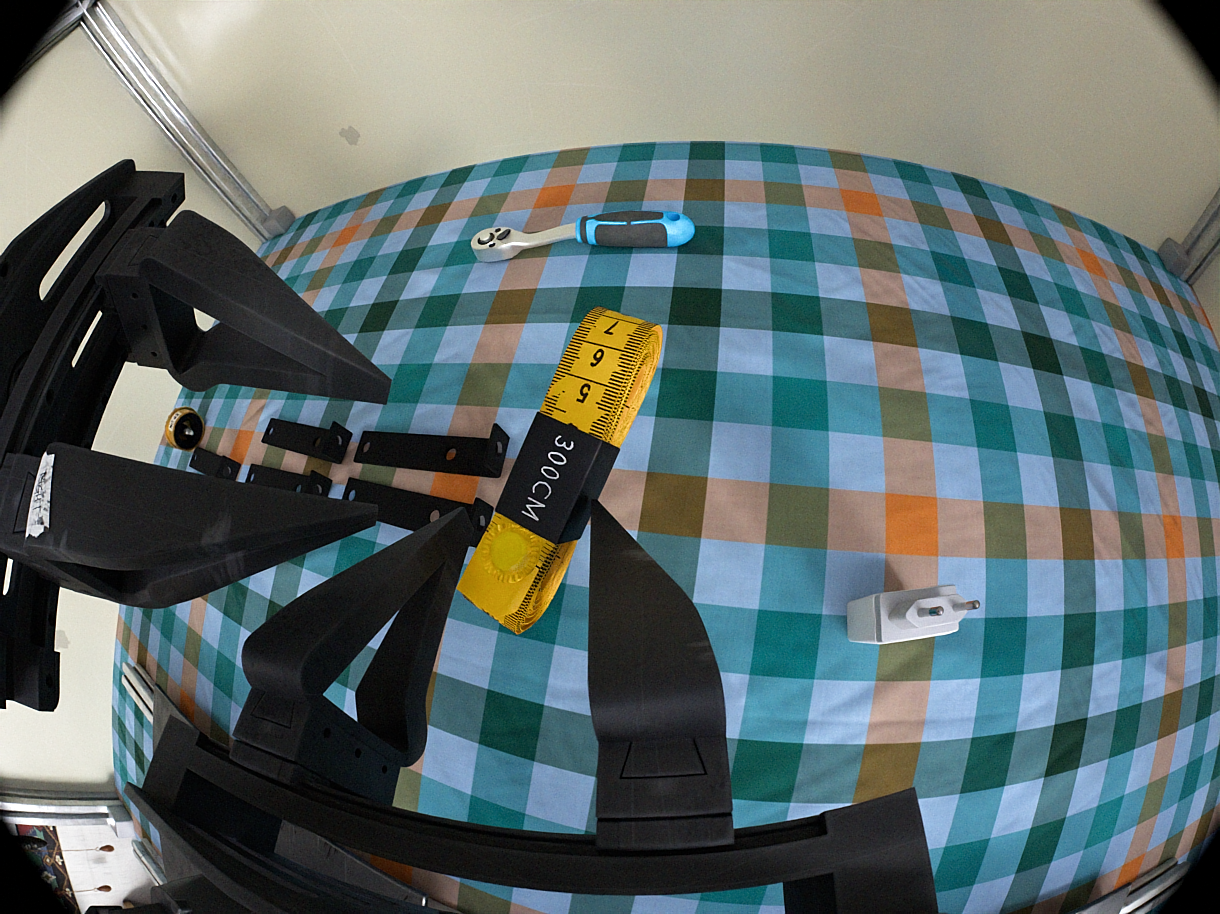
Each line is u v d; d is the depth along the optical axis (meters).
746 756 0.210
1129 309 0.242
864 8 0.217
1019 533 0.216
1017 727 0.170
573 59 0.336
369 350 0.381
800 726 0.210
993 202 0.319
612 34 0.305
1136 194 0.214
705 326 0.317
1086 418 0.226
